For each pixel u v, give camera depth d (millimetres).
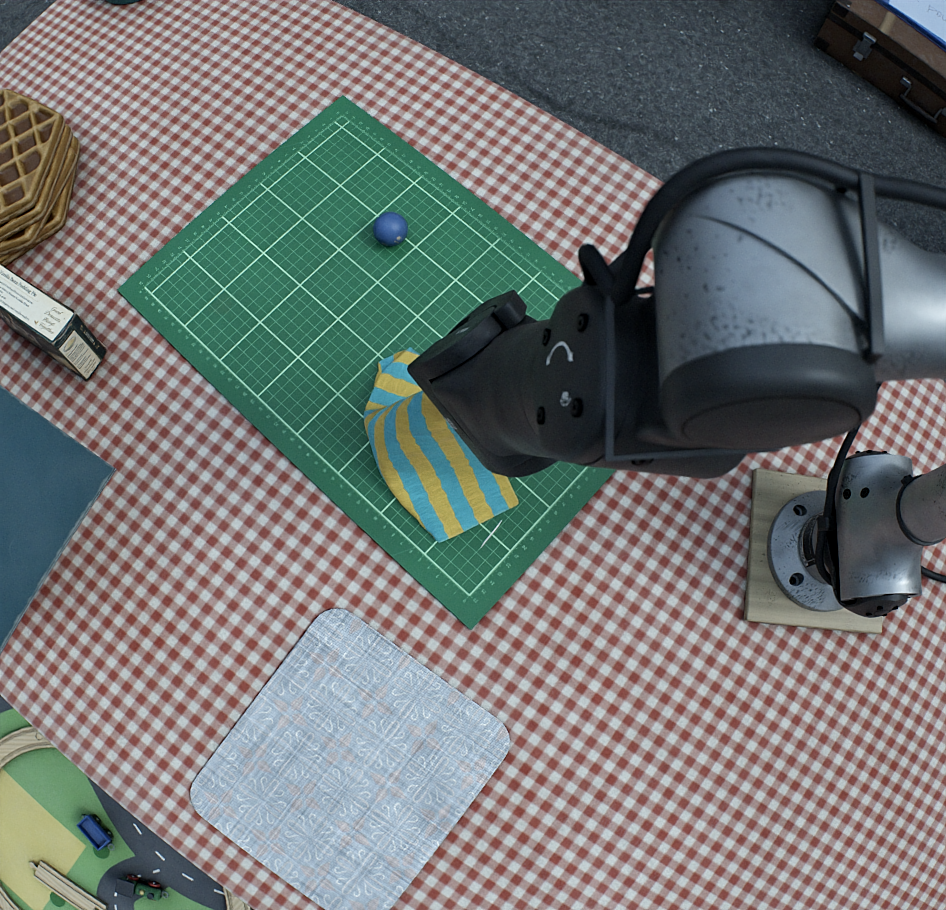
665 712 678
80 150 803
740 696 682
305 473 718
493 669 684
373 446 681
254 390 736
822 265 218
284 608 692
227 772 653
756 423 231
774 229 221
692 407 232
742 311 221
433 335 754
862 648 695
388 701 673
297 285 763
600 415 282
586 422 286
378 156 801
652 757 668
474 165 805
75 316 663
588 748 669
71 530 574
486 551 706
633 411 283
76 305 757
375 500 714
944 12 1621
